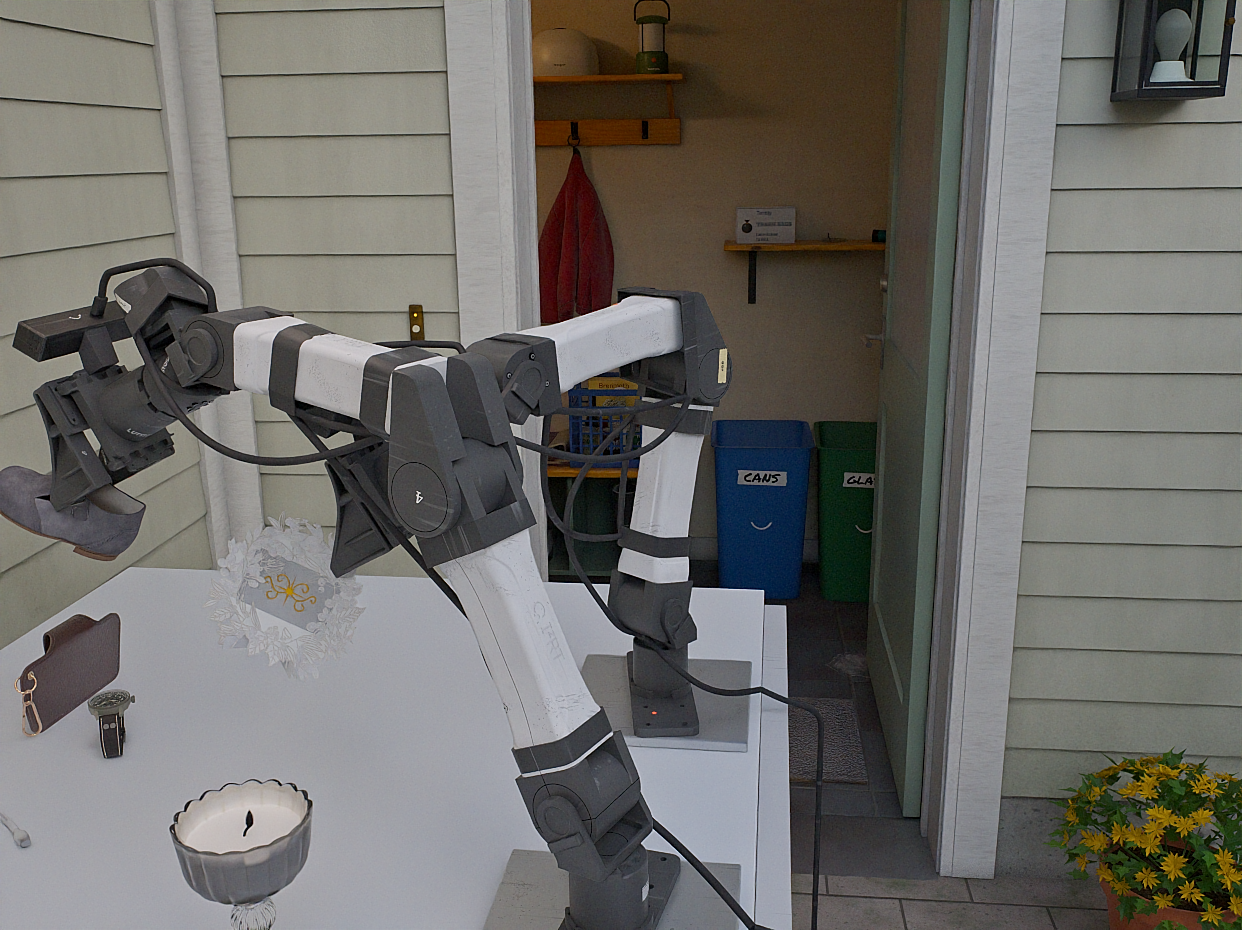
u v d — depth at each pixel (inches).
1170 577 90.02
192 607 63.87
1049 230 84.24
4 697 53.43
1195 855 78.04
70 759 47.82
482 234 88.29
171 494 88.04
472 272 89.14
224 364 37.32
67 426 39.81
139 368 40.29
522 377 40.49
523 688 34.37
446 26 84.59
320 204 89.57
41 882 39.69
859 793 111.42
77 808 44.19
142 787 45.61
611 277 165.29
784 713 51.20
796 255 163.02
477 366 34.99
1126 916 79.82
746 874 39.63
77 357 75.23
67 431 39.86
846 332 165.09
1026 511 89.90
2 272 67.65
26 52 69.50
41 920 37.70
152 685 54.45
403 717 51.03
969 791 96.10
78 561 75.75
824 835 104.28
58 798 44.90
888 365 122.73
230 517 96.69
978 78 85.95
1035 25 80.40
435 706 52.01
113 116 79.25
